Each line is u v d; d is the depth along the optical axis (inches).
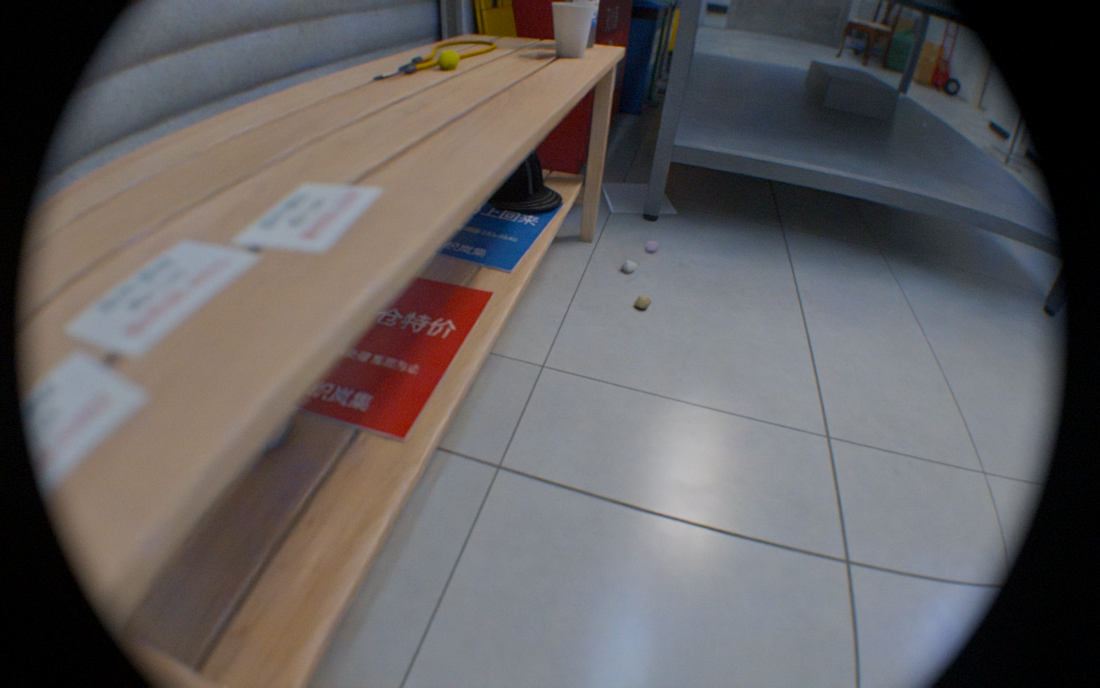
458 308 26.93
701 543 23.27
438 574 21.56
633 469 26.62
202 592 14.25
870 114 63.31
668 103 43.21
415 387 22.04
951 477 26.37
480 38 37.72
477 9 41.17
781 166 43.48
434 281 28.95
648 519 24.25
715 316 38.30
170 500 5.42
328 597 14.66
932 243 52.23
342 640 18.92
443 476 25.71
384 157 14.80
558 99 21.57
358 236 10.73
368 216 11.52
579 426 28.85
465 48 33.54
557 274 42.14
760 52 184.12
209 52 20.70
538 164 38.20
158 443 6.05
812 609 20.58
